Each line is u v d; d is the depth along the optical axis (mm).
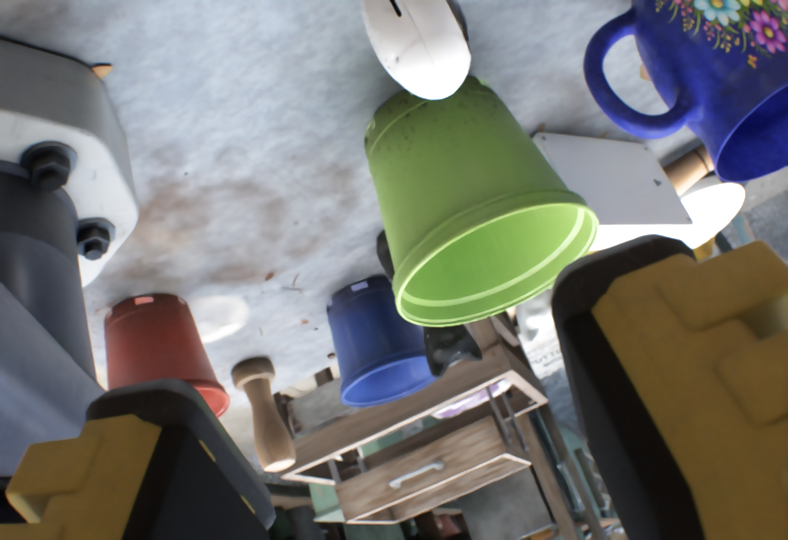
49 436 197
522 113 469
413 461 1910
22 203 280
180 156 393
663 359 51
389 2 229
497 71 423
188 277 502
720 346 50
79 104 293
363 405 615
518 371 1893
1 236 264
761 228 3565
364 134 434
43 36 289
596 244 486
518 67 426
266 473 4265
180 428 66
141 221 430
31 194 287
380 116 414
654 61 362
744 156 384
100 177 314
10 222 270
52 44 295
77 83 299
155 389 68
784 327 53
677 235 525
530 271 449
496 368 1820
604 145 522
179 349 483
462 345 501
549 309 510
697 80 338
